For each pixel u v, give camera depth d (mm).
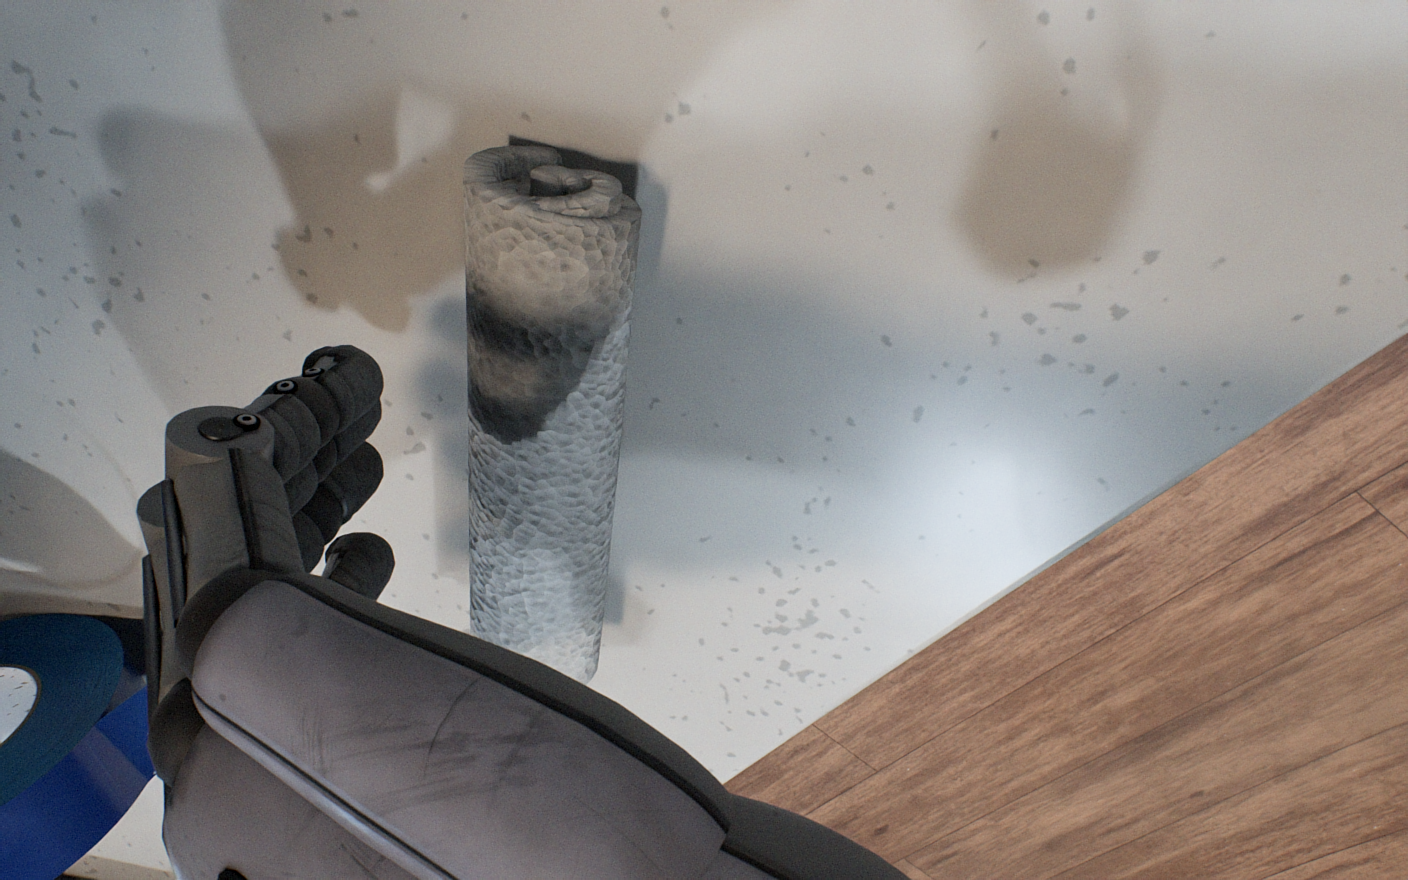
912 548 249
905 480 238
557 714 103
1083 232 198
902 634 265
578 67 200
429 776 100
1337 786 1459
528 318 192
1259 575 1290
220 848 115
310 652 108
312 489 178
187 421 141
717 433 242
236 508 129
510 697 104
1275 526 1246
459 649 109
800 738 1636
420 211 225
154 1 210
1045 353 213
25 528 312
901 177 199
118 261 249
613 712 105
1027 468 230
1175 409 215
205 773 118
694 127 202
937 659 1480
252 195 231
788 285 216
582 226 182
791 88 194
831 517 249
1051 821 1622
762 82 194
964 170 196
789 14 187
